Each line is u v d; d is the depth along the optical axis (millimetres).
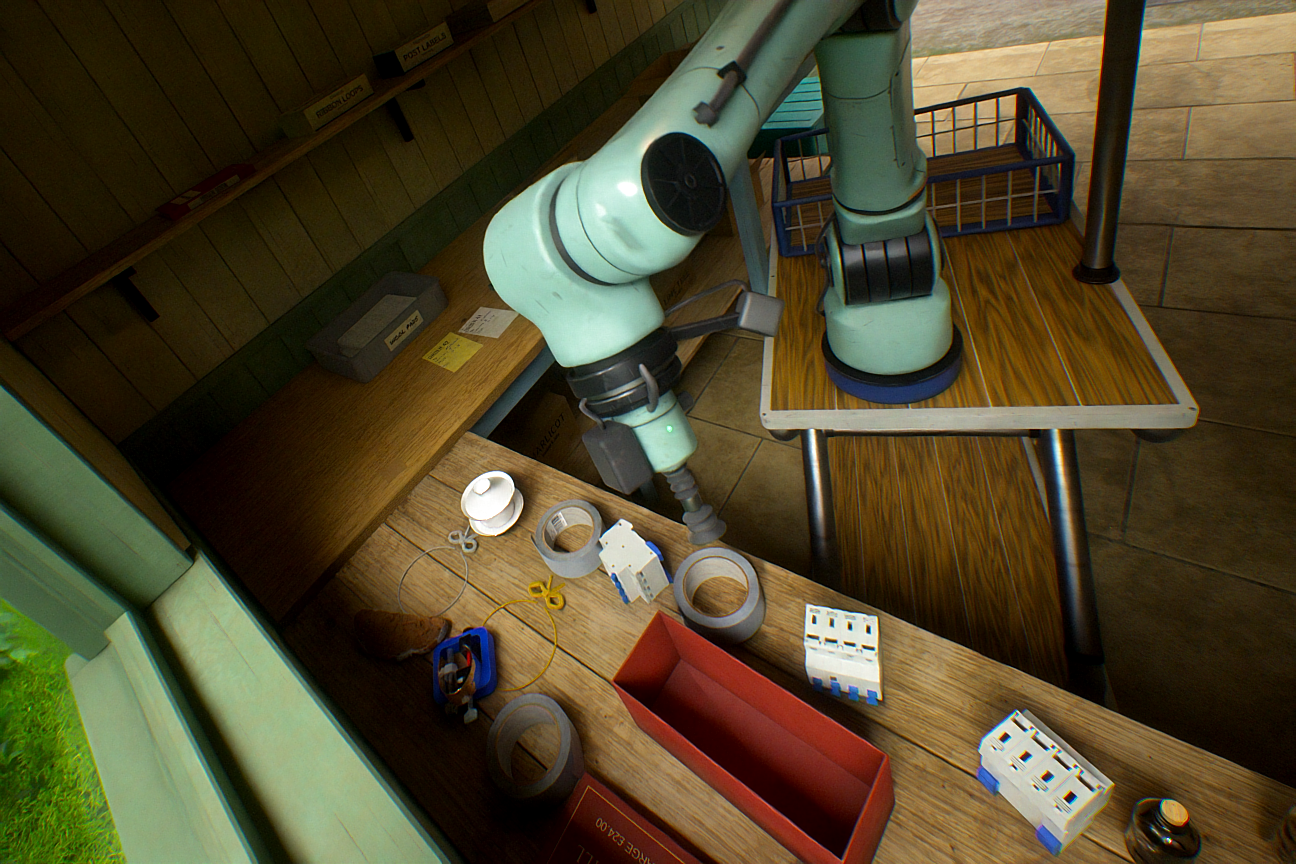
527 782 716
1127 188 2304
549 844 672
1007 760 547
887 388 825
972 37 3768
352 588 1106
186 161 1556
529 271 346
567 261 329
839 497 1641
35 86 1333
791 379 940
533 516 1079
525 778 761
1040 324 846
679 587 832
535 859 693
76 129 1392
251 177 1435
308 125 1562
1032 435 1167
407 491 1277
